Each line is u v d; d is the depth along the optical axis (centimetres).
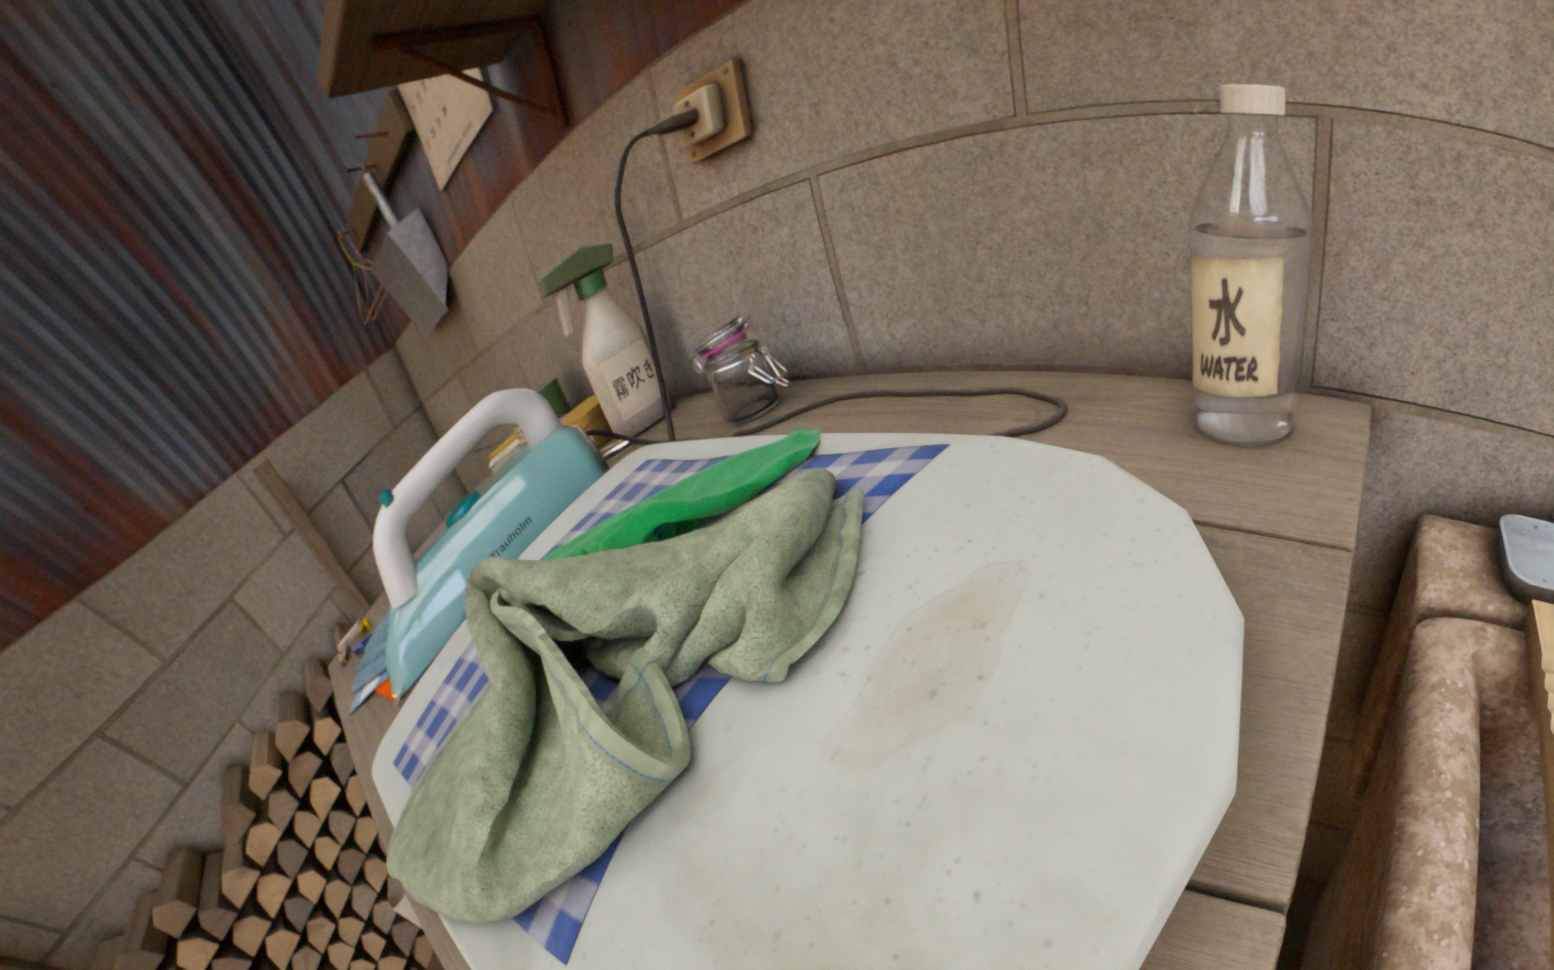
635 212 36.0
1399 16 19.3
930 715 19.9
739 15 20.3
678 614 19.3
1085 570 24.2
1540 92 20.2
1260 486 33.4
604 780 15.2
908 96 28.6
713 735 19.7
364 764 23.0
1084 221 35.5
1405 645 43.5
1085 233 36.2
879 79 27.3
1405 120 24.9
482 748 15.2
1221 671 20.7
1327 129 26.9
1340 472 34.4
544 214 34.1
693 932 15.1
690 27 20.0
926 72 27.0
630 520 23.6
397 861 13.9
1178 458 35.5
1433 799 30.1
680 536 25.0
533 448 32.6
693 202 35.8
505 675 16.8
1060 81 27.3
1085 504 27.1
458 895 12.8
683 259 41.1
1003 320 43.1
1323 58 23.1
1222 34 23.1
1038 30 24.2
